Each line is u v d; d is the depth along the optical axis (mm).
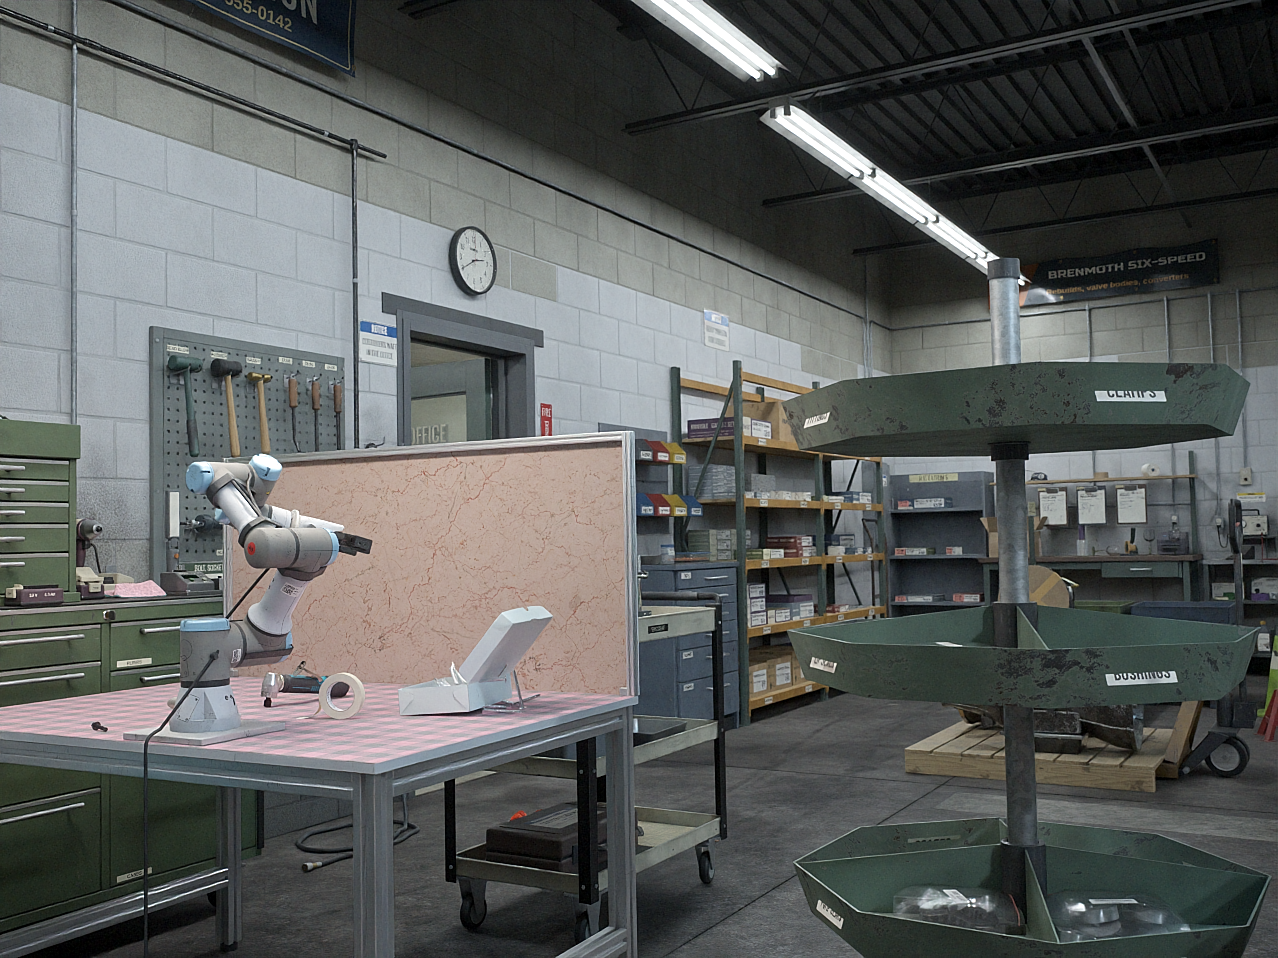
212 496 2314
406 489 3114
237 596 3382
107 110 4090
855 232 10305
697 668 6557
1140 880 2002
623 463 2795
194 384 4321
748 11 7047
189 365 4195
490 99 5941
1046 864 2030
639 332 7097
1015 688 1721
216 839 3313
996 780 5373
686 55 7669
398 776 2042
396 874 4028
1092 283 10052
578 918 3229
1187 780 5293
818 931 3359
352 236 5016
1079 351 10150
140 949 3320
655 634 3541
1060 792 5099
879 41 7511
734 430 7154
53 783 3145
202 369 4354
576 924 3218
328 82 4991
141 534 4137
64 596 3282
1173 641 2008
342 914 3601
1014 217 10456
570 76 6570
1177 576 9095
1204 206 8897
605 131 6860
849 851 2281
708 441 7361
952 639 2073
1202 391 1762
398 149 5350
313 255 4880
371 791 1990
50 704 2827
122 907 2989
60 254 3922
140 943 3371
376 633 3146
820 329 9532
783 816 4758
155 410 4176
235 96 4498
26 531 3215
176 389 4284
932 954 1773
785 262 8990
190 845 3502
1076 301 10174
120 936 3436
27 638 3100
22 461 3212
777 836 4440
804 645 2059
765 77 8030
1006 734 2043
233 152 4548
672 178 7525
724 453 7992
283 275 4738
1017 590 2036
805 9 7035
